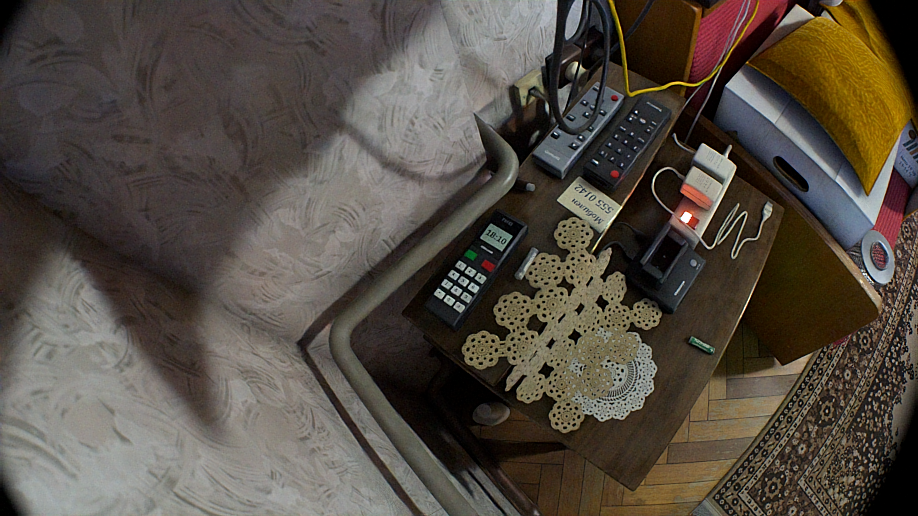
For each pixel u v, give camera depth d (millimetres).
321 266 519
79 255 249
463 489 753
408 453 469
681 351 590
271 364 470
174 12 219
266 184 383
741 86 647
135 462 181
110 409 191
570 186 604
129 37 208
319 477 365
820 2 680
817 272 650
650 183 701
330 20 305
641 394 581
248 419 337
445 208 603
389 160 468
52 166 219
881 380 819
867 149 476
